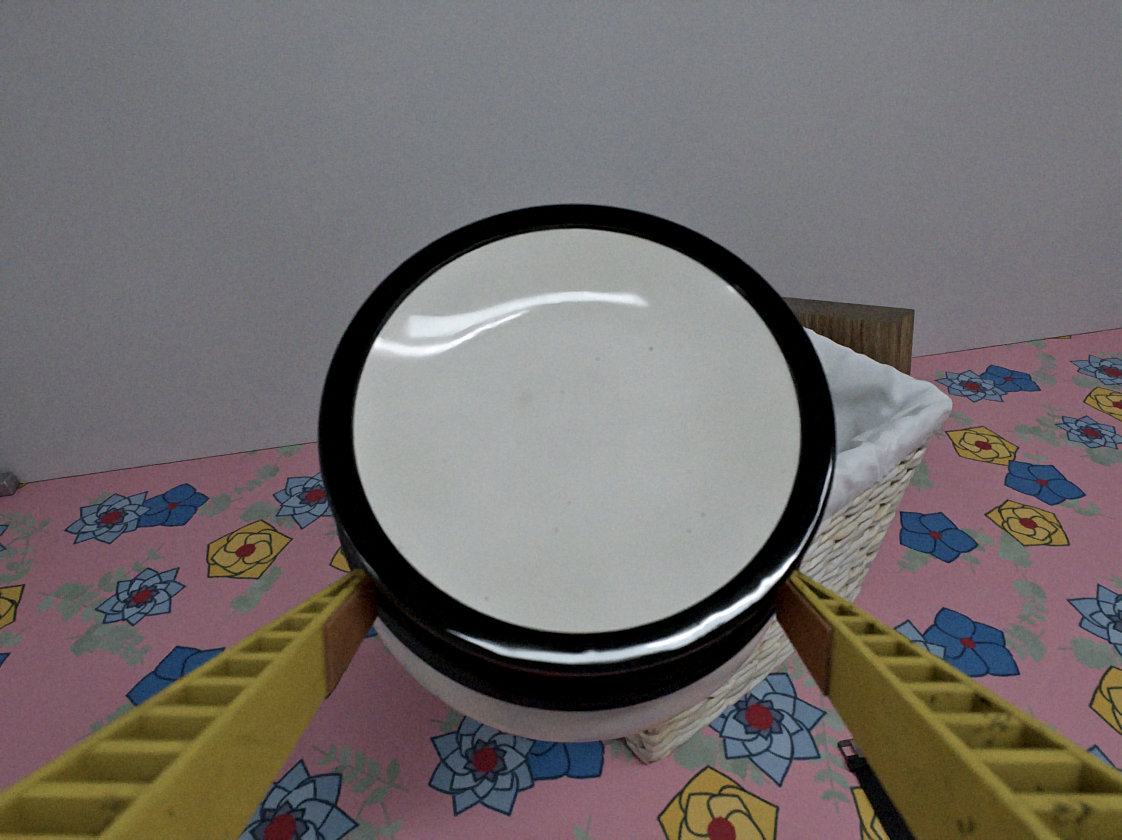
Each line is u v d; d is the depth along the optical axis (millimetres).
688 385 162
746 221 716
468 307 167
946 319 860
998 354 888
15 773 450
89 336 630
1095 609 546
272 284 641
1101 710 474
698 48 606
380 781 442
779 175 694
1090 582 569
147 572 596
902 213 754
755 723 471
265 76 544
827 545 424
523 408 160
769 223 724
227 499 675
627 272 171
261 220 606
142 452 711
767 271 758
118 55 515
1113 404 788
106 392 665
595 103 613
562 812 424
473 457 154
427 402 158
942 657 512
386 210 626
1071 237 829
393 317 160
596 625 131
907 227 766
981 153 733
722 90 632
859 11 619
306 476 703
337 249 636
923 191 744
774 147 676
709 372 162
